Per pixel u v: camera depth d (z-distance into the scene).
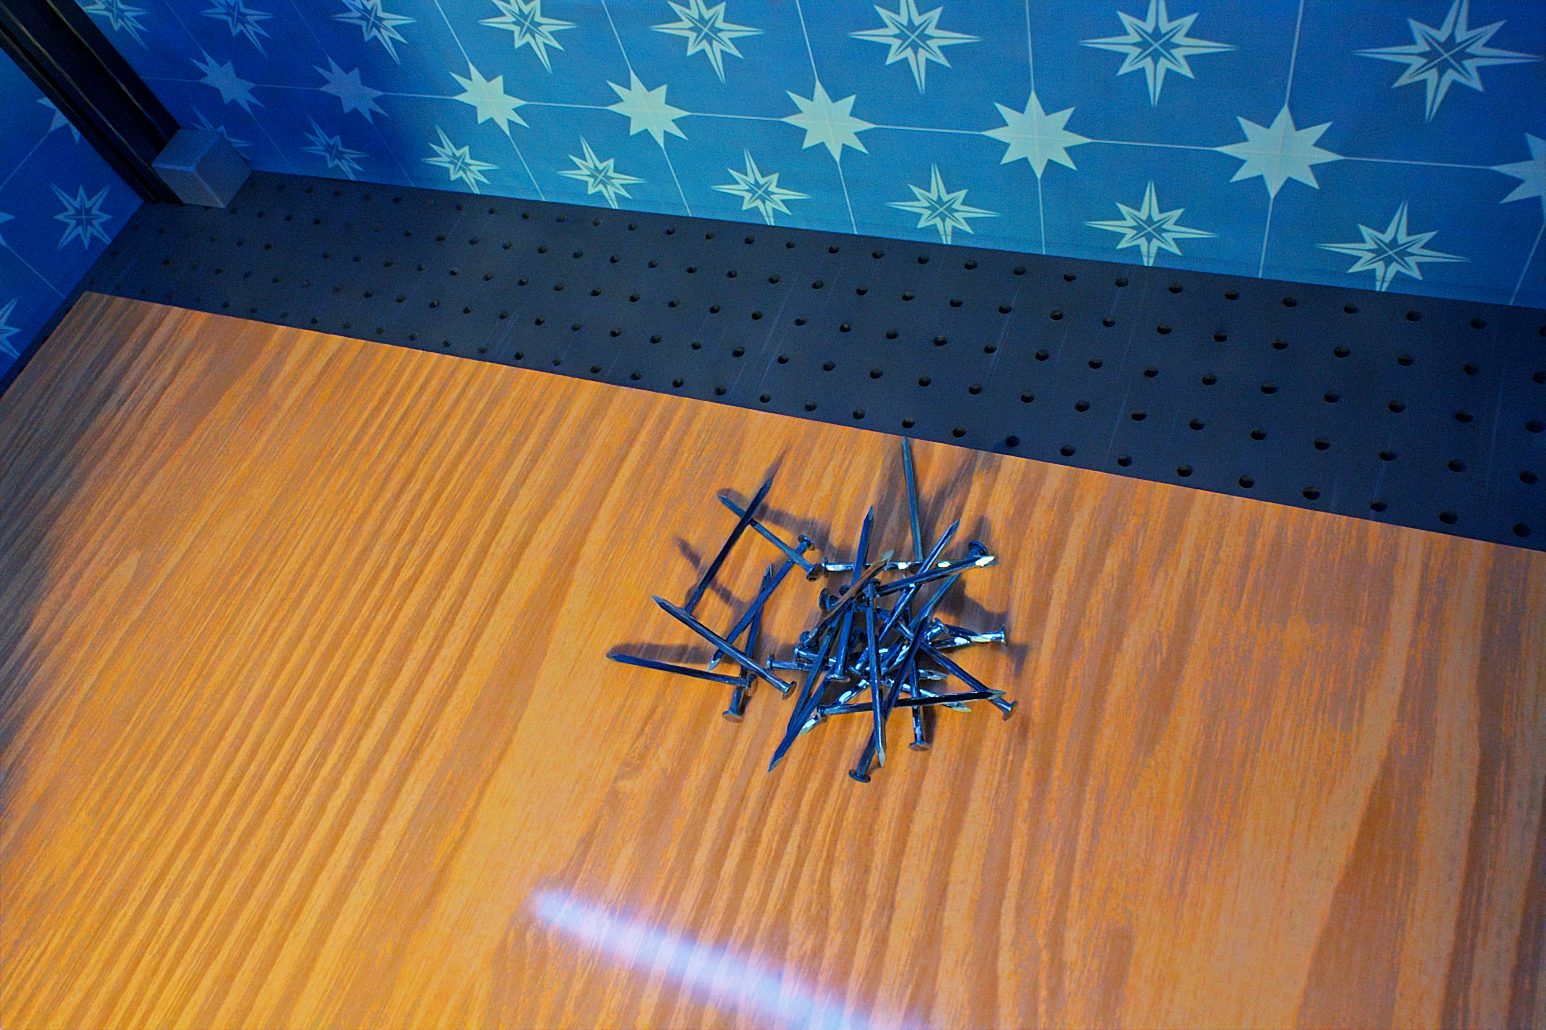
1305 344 0.520
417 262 0.708
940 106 0.528
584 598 0.549
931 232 0.602
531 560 0.569
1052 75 0.491
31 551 0.664
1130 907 0.419
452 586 0.573
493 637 0.551
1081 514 0.504
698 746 0.495
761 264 0.632
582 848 0.485
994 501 0.519
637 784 0.494
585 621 0.542
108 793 0.563
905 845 0.451
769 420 0.575
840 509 0.538
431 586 0.577
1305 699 0.440
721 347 0.609
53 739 0.589
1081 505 0.506
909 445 0.542
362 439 0.642
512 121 0.653
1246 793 0.429
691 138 0.610
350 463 0.635
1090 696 0.462
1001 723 0.466
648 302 0.640
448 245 0.709
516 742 0.519
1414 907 0.396
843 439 0.557
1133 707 0.456
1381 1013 0.383
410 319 0.684
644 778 0.494
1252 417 0.508
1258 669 0.451
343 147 0.739
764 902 0.454
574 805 0.496
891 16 0.496
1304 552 0.470
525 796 0.504
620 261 0.662
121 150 0.769
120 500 0.667
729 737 0.494
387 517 0.607
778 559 0.532
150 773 0.563
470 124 0.670
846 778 0.471
